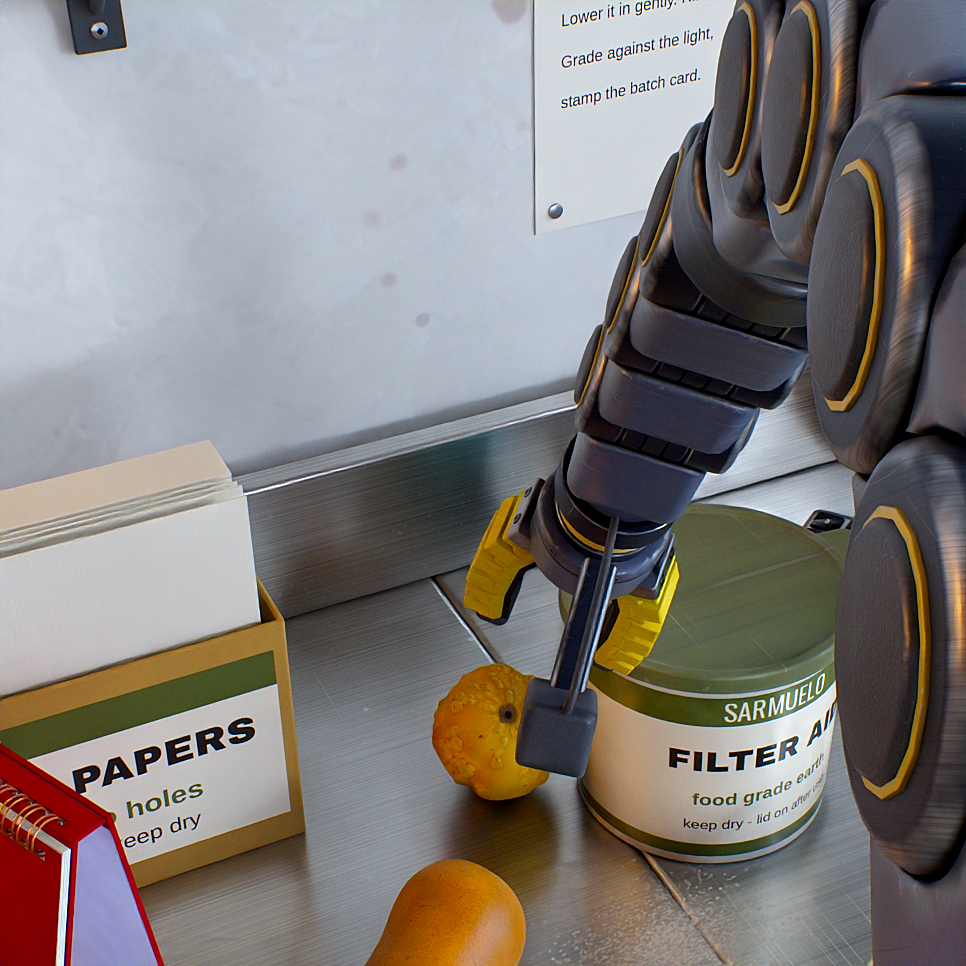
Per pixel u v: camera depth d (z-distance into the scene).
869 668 0.215
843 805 0.849
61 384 0.901
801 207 0.285
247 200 0.894
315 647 0.966
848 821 0.840
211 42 0.847
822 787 0.838
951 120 0.233
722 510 0.857
